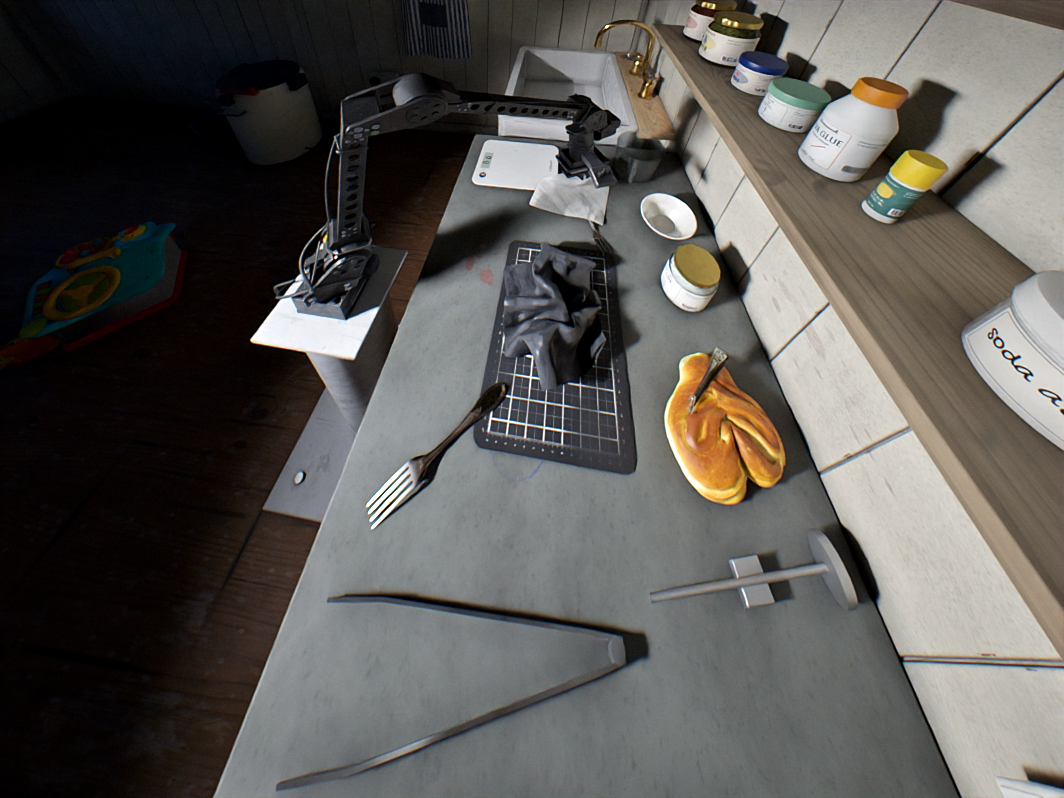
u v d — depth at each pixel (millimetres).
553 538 392
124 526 739
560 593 361
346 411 719
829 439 439
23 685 590
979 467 177
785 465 451
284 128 1640
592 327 577
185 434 867
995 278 272
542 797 278
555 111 703
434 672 321
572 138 758
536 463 443
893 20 420
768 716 310
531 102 599
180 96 2086
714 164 802
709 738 301
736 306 630
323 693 311
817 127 372
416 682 317
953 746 294
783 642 342
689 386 497
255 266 1258
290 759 287
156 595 670
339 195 502
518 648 333
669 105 1132
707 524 405
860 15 466
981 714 280
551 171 904
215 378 968
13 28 1914
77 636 630
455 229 749
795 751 298
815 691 321
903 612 340
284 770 283
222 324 1087
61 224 1376
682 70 604
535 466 441
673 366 543
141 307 1090
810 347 483
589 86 1639
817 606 360
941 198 347
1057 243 269
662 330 589
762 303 589
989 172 314
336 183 1631
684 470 438
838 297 256
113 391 934
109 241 1120
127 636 632
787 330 528
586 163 723
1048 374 185
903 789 287
